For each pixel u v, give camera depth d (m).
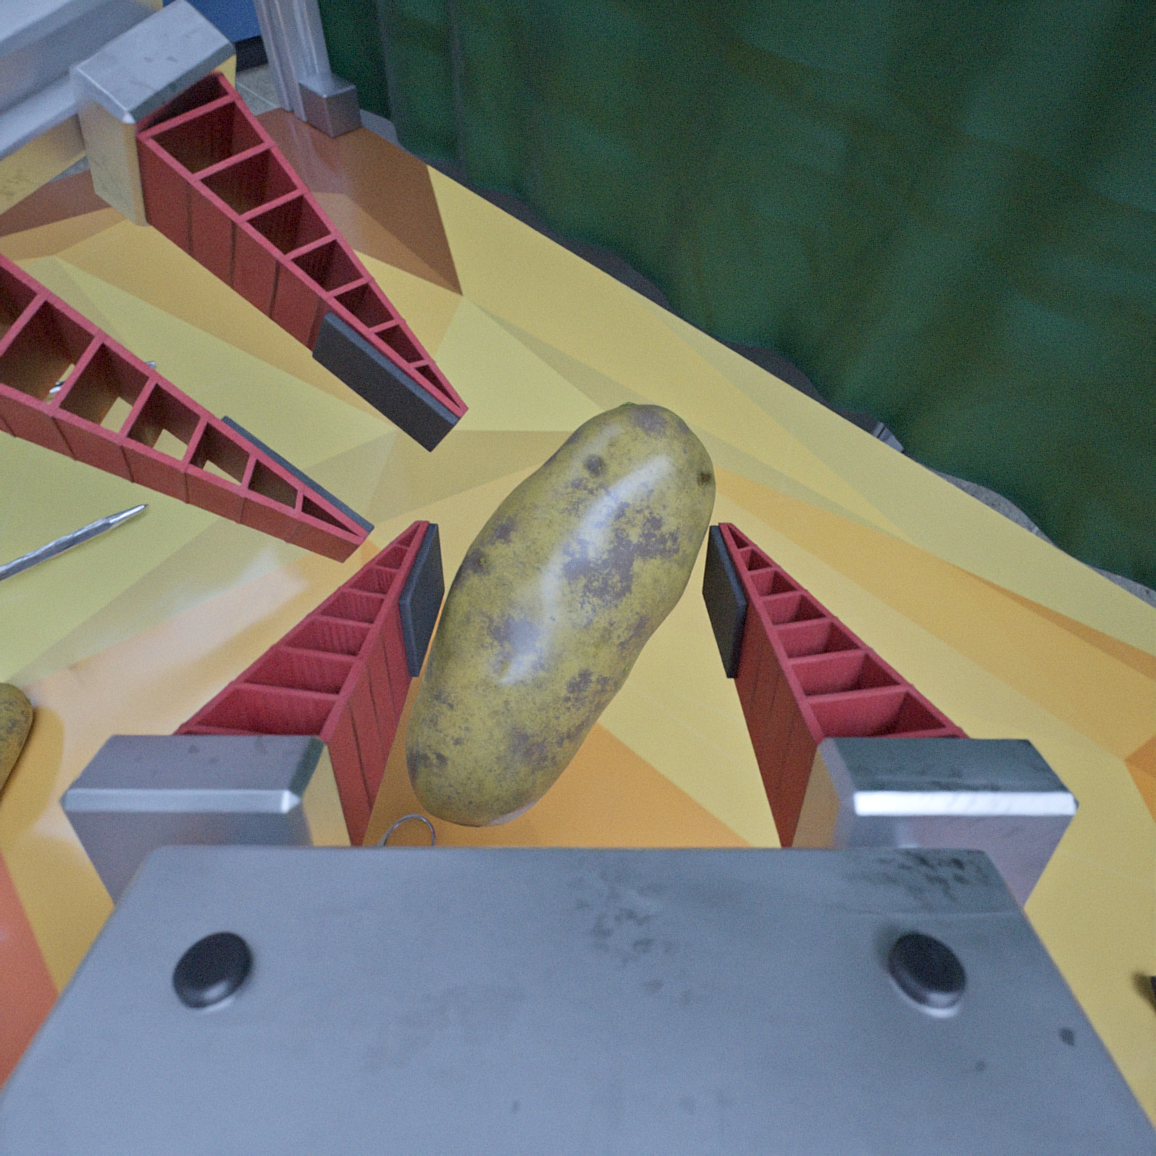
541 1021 0.058
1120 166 0.314
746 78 0.402
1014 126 0.340
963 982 0.059
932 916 0.066
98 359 0.114
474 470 0.438
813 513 0.441
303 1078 0.054
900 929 0.065
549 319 0.526
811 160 0.416
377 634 0.113
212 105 0.126
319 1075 0.054
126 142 0.120
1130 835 0.342
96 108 0.116
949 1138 0.051
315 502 0.125
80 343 0.118
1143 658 0.400
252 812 0.078
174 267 0.524
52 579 0.371
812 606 0.124
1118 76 0.303
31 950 0.279
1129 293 0.348
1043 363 0.390
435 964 0.062
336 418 0.452
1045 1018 0.058
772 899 0.067
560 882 0.069
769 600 0.125
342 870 0.070
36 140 0.119
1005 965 0.062
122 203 0.137
